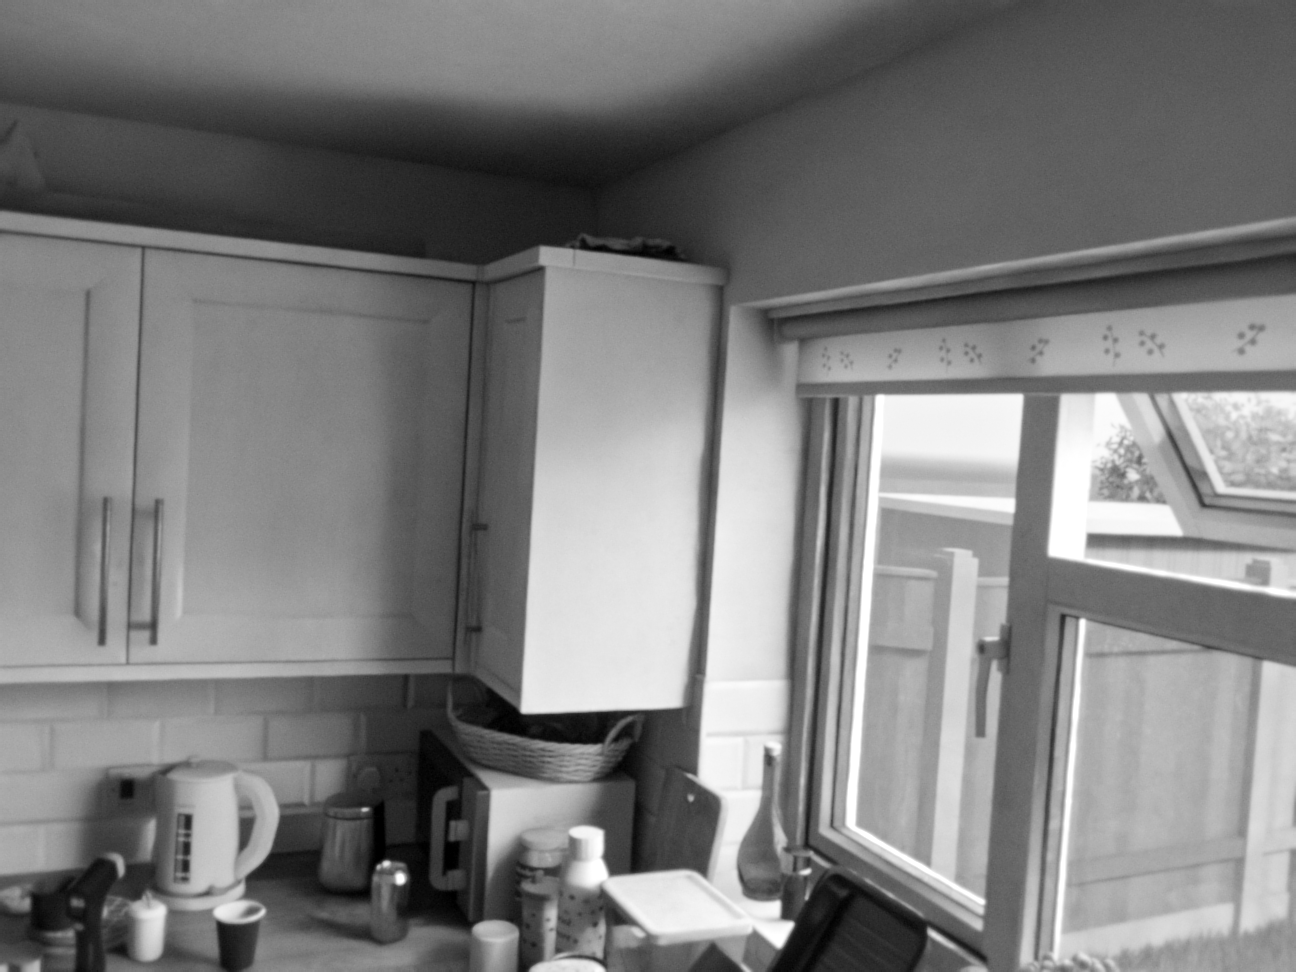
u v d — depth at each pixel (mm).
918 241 1615
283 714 2526
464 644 2253
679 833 2122
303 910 2245
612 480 2073
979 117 1508
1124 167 1286
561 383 2024
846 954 1662
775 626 2186
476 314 2295
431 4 1579
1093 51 1334
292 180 2462
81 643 2065
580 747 2228
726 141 2142
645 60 1762
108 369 2051
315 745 2552
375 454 2245
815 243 1855
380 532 2259
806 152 1889
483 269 2273
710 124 2100
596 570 2073
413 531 2283
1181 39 1222
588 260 2006
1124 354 1441
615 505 2078
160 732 2432
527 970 2054
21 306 1998
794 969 1717
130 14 1695
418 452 2276
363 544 2248
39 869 2356
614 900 1878
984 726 1696
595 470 2059
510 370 2181
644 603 2113
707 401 2133
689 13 1555
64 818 2370
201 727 2459
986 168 1492
